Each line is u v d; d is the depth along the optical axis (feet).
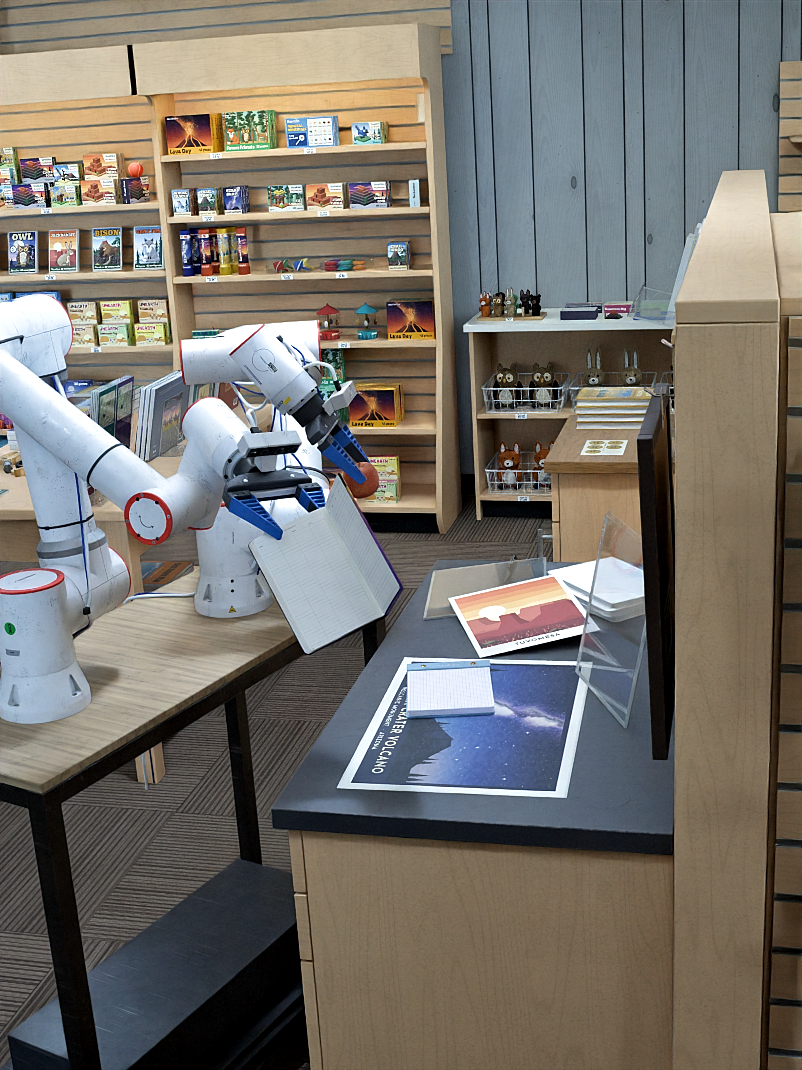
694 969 5.623
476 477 20.031
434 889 5.981
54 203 20.004
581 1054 6.063
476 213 20.248
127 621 8.581
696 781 5.375
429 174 18.604
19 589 7.082
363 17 19.718
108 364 21.312
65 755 6.810
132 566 12.196
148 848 11.663
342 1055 6.361
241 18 20.112
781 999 5.835
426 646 7.673
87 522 7.525
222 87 18.335
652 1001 5.902
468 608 8.070
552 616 7.792
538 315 19.420
